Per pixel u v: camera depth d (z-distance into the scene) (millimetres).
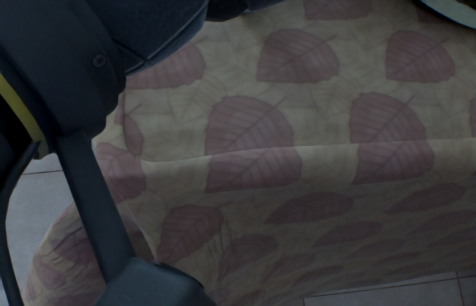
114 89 140
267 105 268
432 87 266
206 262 313
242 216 293
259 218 298
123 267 118
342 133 260
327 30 284
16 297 123
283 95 270
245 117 267
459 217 322
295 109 267
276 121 265
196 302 111
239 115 267
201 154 262
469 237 374
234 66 279
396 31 281
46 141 141
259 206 285
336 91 269
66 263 388
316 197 275
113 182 261
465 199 290
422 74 270
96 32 130
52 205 1072
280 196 275
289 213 294
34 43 120
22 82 124
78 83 128
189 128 267
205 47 284
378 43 279
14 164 135
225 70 278
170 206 268
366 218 307
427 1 267
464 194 283
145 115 272
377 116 262
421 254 407
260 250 333
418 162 253
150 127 269
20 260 1036
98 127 145
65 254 373
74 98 130
